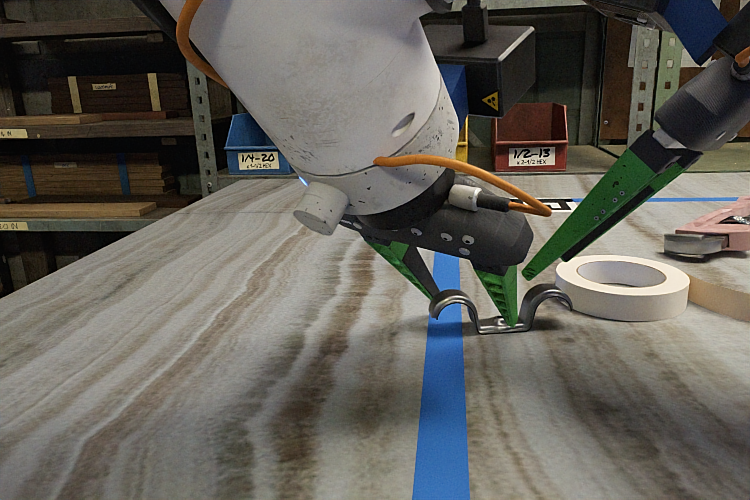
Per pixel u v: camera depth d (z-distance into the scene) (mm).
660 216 695
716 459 260
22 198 1691
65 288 515
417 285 402
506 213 275
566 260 402
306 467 265
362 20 176
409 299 462
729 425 285
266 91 190
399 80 201
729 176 933
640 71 1066
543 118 1344
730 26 288
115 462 273
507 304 350
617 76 1485
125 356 381
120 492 253
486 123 1580
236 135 1281
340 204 234
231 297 479
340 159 216
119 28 1273
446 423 294
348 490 249
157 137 1714
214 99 1613
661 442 274
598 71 1480
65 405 324
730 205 666
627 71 1479
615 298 406
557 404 308
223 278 527
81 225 1425
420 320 421
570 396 315
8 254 1903
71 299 488
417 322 418
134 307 465
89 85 1569
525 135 1362
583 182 926
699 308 425
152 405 321
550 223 680
